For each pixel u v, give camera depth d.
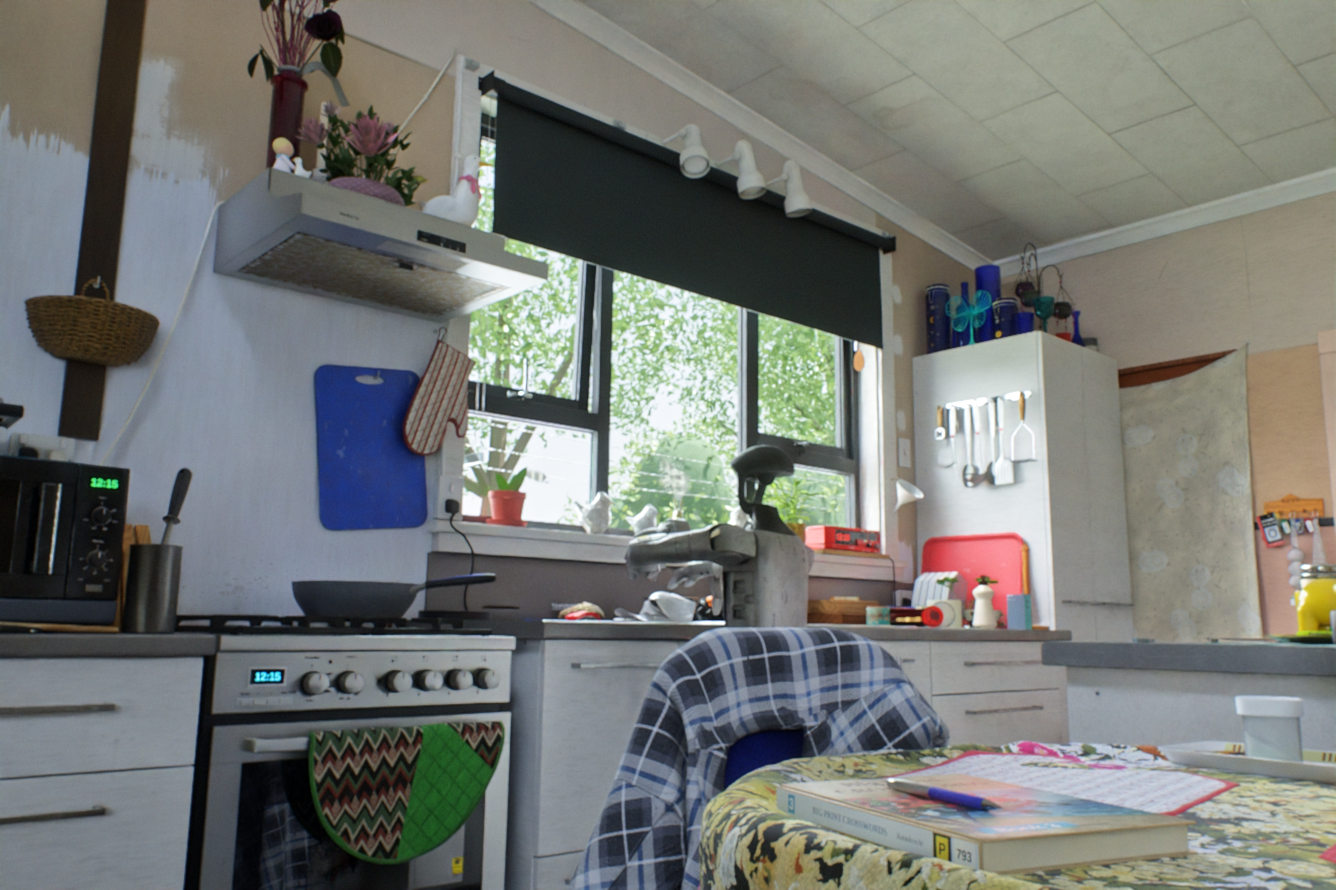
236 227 2.395
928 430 4.228
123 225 2.364
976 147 3.855
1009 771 1.277
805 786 0.959
